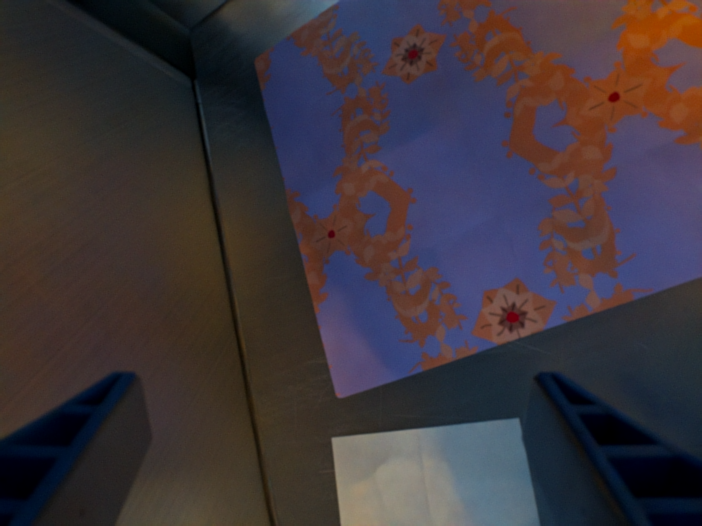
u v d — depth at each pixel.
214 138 0.458
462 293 0.317
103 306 0.307
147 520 0.278
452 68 0.350
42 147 0.312
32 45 0.335
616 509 0.067
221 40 0.479
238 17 0.473
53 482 0.070
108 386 0.093
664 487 0.078
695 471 0.073
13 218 0.278
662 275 0.266
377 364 0.338
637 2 0.296
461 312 0.316
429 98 0.354
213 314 0.387
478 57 0.341
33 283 0.274
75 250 0.305
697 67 0.275
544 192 0.304
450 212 0.331
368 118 0.377
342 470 0.337
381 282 0.347
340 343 0.354
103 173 0.347
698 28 0.278
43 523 0.065
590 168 0.294
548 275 0.294
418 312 0.330
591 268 0.284
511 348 0.298
